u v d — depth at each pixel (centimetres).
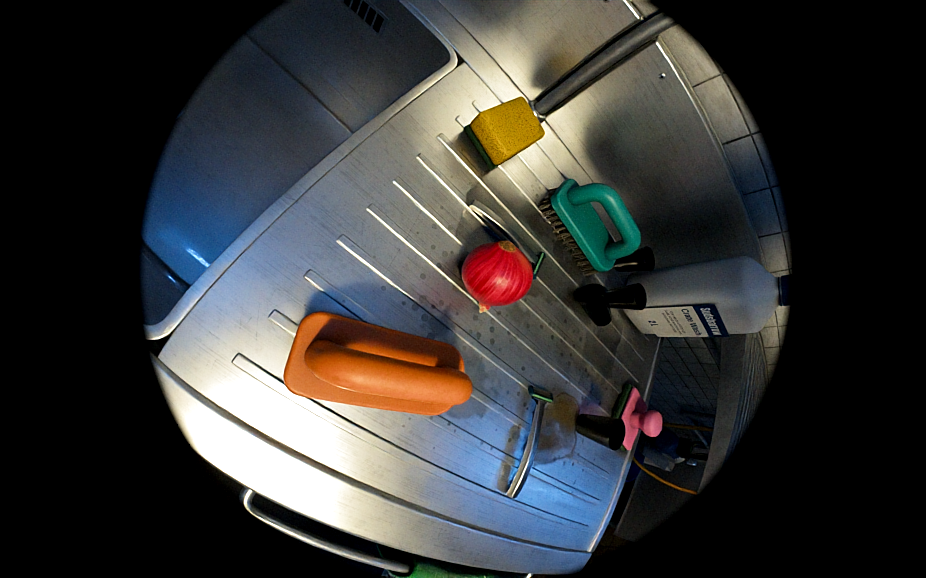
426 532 25.8
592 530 38.9
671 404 113.2
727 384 44.9
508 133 34.7
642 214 50.0
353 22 39.4
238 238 21.8
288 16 42.3
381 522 23.8
